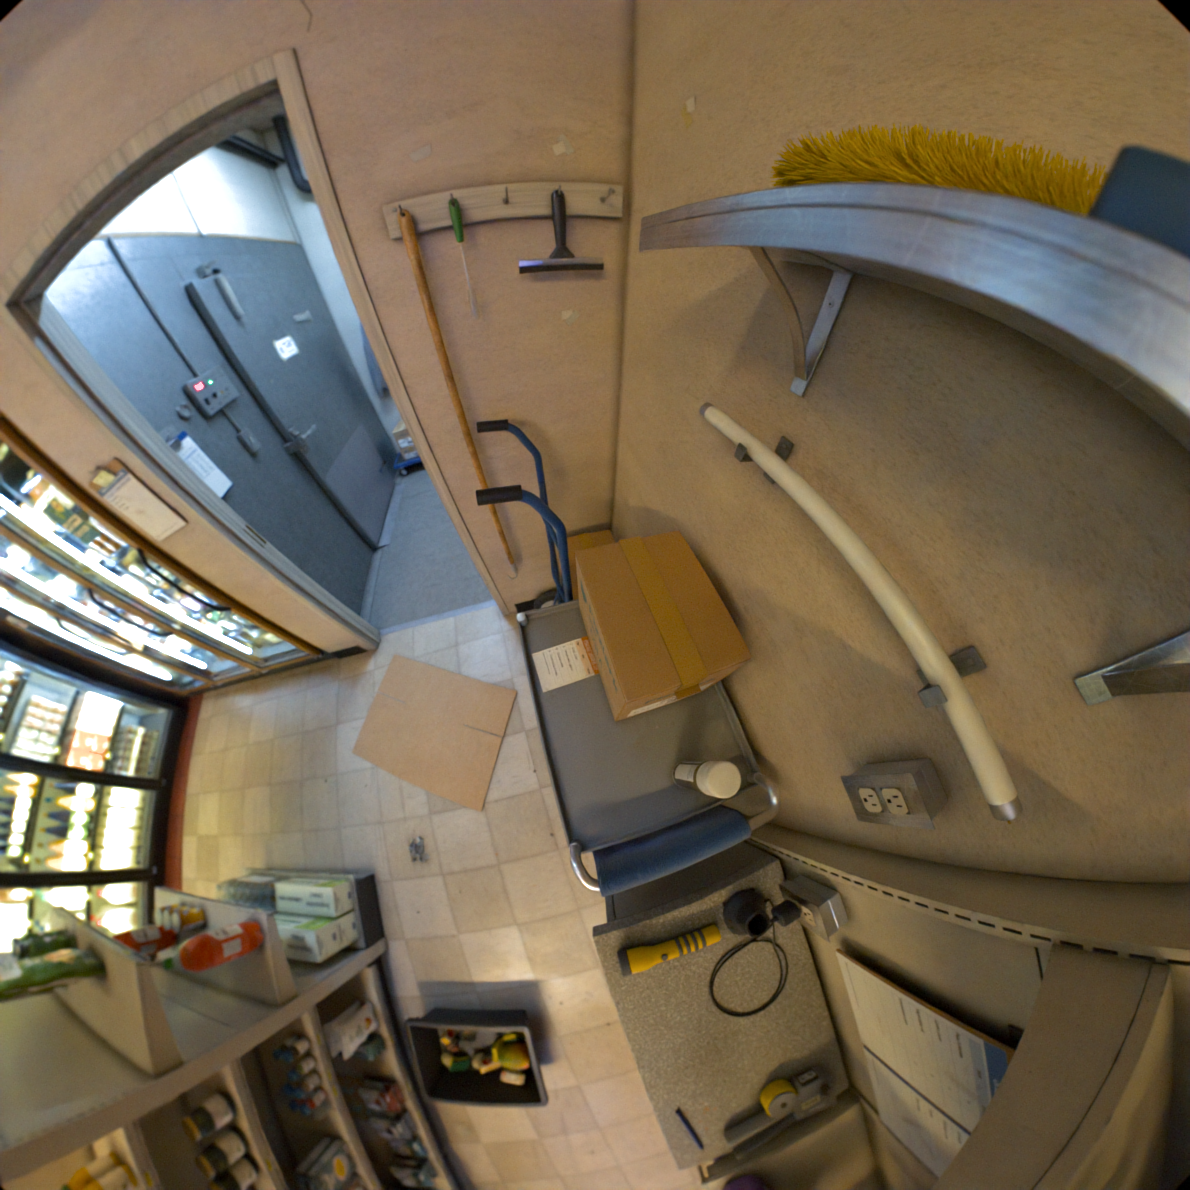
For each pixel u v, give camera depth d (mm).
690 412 501
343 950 624
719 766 375
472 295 464
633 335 585
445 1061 436
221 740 1177
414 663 1548
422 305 446
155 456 362
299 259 915
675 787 532
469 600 1786
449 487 908
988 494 120
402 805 1140
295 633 1220
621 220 383
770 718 495
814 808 383
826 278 165
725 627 468
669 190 254
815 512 247
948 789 168
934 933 113
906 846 206
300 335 1075
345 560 1665
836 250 62
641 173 272
